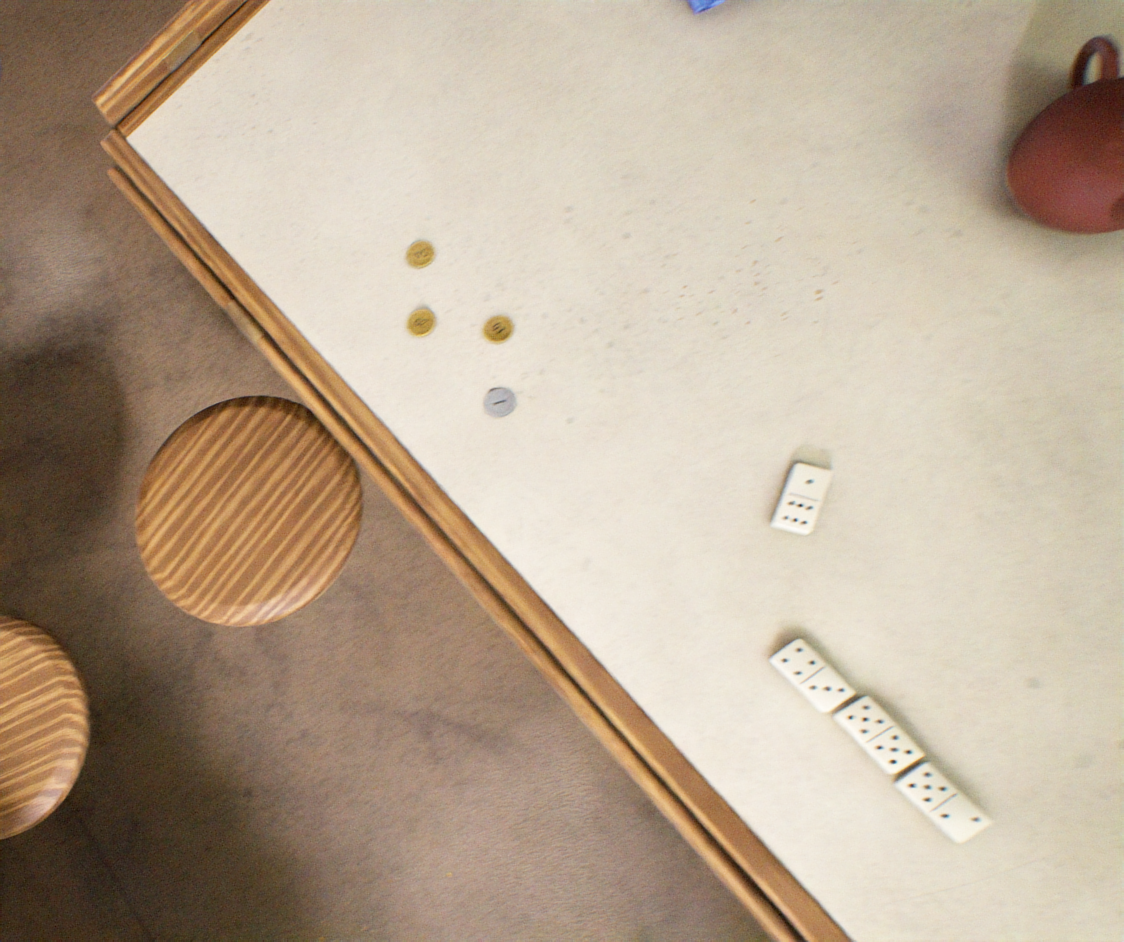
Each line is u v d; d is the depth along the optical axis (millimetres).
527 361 705
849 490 612
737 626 620
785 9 687
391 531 1486
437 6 791
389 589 1469
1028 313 595
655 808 1277
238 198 826
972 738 563
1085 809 537
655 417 664
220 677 1543
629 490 661
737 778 603
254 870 1460
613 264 696
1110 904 526
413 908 1365
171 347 1701
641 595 644
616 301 690
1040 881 538
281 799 1466
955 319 609
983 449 589
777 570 618
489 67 763
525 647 672
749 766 602
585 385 686
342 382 756
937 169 630
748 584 622
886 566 596
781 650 602
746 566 625
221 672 1544
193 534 1112
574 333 696
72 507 1711
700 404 655
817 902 576
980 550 580
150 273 1750
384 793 1411
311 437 1081
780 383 639
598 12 738
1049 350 587
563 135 729
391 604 1464
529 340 707
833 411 624
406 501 724
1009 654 564
